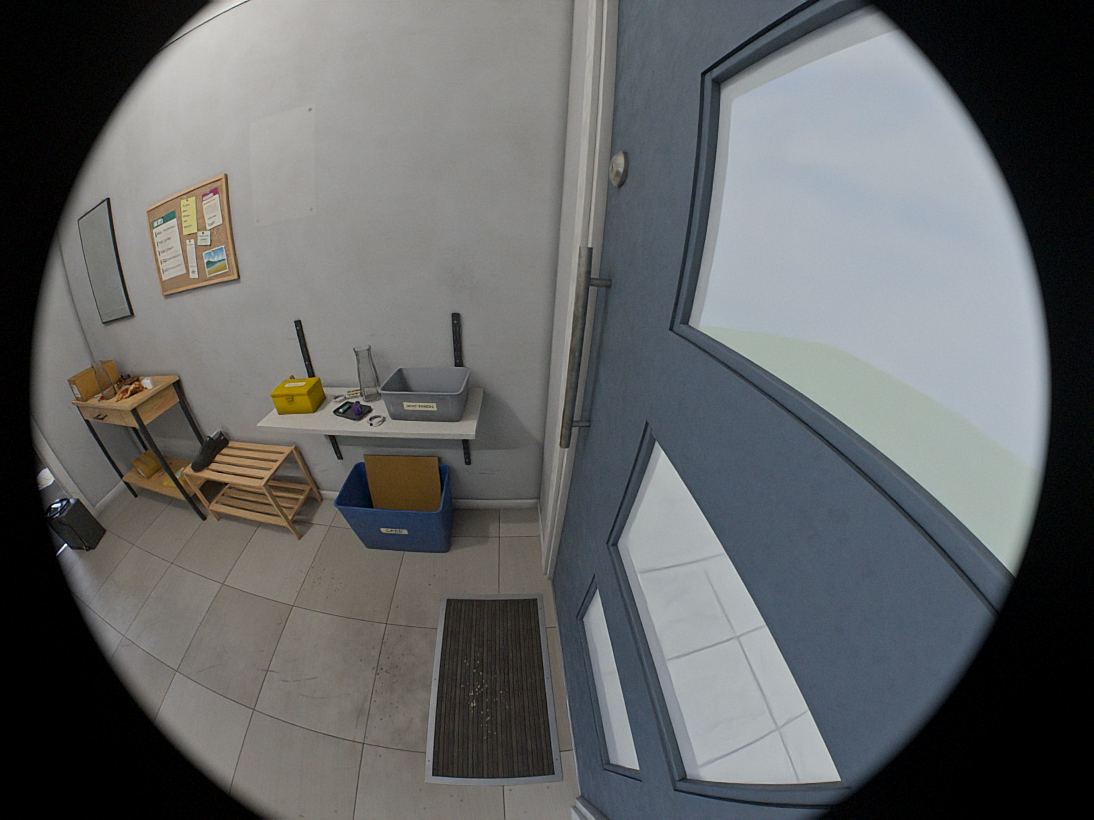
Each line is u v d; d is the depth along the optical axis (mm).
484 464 1323
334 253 826
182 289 732
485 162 755
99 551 518
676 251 275
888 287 89
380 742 490
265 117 537
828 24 57
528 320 1021
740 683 152
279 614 769
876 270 94
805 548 123
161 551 745
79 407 560
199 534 927
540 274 947
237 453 1053
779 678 120
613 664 427
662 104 249
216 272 745
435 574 1100
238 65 396
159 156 449
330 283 872
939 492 62
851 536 96
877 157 74
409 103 628
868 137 74
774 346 177
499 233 869
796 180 132
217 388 989
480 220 843
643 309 365
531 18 516
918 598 52
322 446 1202
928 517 60
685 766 166
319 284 867
